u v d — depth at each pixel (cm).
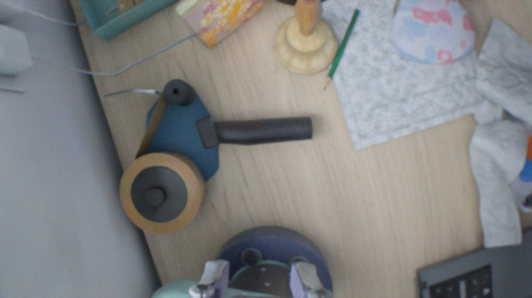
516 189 25.8
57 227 34.4
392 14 30.6
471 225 31.5
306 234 40.1
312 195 39.2
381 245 36.6
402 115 33.3
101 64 47.2
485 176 29.6
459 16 25.9
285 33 34.4
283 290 30.8
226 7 32.3
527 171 23.5
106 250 41.6
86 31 47.3
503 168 26.2
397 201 35.2
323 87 36.8
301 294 14.0
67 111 42.4
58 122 39.9
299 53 33.6
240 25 39.3
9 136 31.5
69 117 42.5
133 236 49.1
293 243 36.5
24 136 33.5
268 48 38.5
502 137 25.7
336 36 34.4
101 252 40.4
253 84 39.9
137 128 46.6
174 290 28.4
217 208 44.1
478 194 30.8
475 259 30.5
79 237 37.4
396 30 29.8
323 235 39.3
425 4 27.3
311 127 34.9
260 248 38.0
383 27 32.4
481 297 30.3
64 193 37.2
